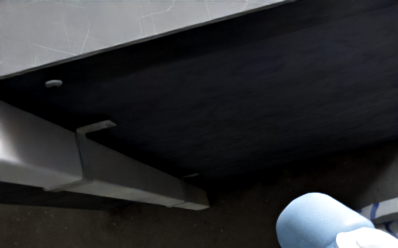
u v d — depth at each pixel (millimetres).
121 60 326
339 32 381
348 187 1245
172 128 567
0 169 331
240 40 339
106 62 324
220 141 712
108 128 504
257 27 323
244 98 509
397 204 964
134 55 323
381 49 449
